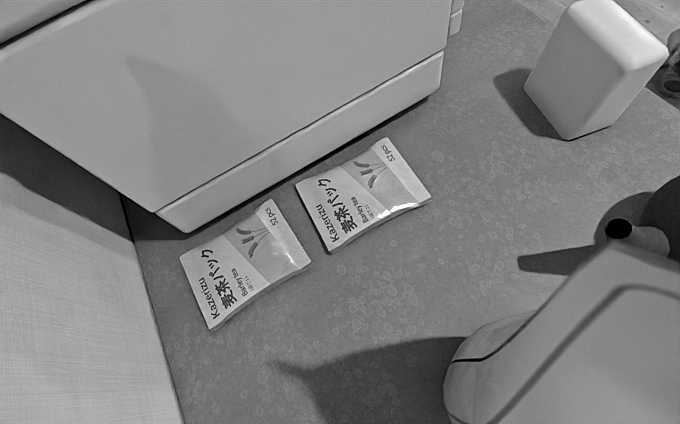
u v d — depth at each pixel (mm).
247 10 185
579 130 283
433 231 284
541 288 252
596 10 251
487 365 118
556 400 85
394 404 237
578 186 278
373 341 257
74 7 154
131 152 216
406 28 248
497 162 300
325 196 305
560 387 83
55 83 167
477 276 263
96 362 215
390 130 334
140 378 244
